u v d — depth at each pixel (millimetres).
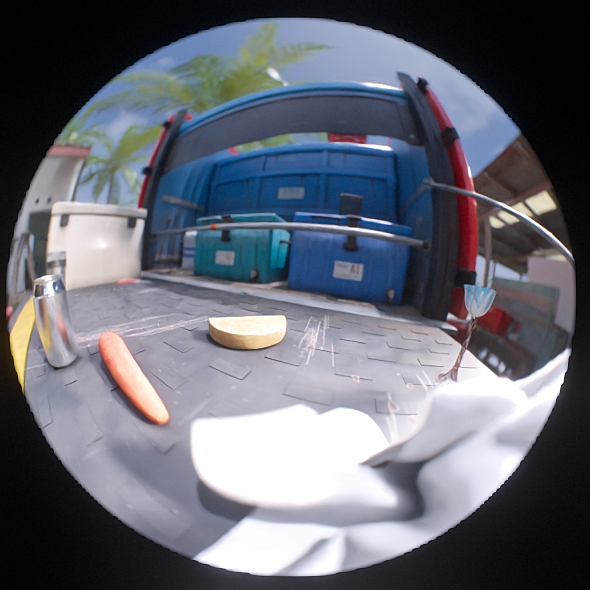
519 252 1564
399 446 59
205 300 480
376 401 152
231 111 686
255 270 903
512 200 660
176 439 82
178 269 1182
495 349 1026
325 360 241
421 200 656
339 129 542
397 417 126
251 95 596
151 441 69
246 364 210
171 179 1050
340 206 891
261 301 546
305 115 563
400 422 118
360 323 425
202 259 1010
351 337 329
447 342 308
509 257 2074
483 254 3306
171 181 1059
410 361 237
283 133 613
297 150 1189
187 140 795
